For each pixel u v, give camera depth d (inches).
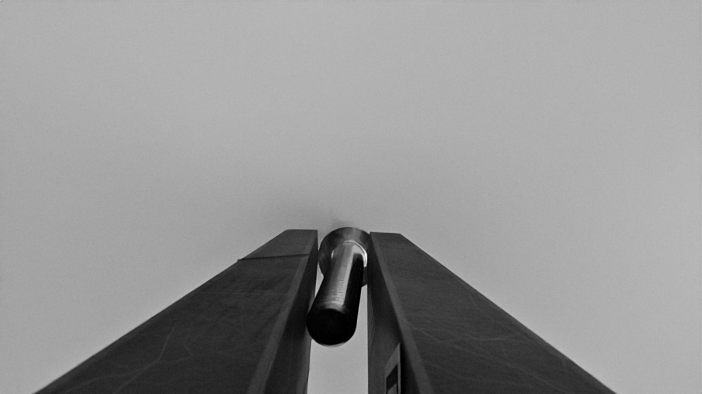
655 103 4.16
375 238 3.41
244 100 4.39
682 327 4.39
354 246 4.13
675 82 4.12
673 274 4.33
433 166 4.35
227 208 4.53
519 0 4.12
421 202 4.40
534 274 4.42
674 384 4.46
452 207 4.39
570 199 4.31
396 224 4.44
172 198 4.55
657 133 4.19
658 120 4.17
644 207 4.27
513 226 4.37
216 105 4.41
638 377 4.48
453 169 4.34
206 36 4.33
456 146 4.31
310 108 4.36
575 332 4.46
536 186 4.31
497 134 4.28
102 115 4.49
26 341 4.84
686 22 4.06
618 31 4.10
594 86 4.17
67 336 4.80
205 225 4.56
